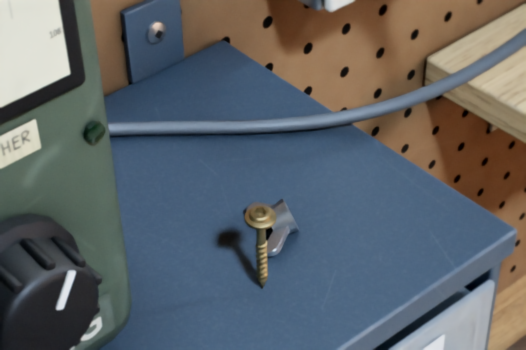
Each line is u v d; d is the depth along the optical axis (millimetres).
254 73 477
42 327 288
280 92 466
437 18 601
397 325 375
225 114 455
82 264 289
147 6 457
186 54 491
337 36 553
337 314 370
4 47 261
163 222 407
